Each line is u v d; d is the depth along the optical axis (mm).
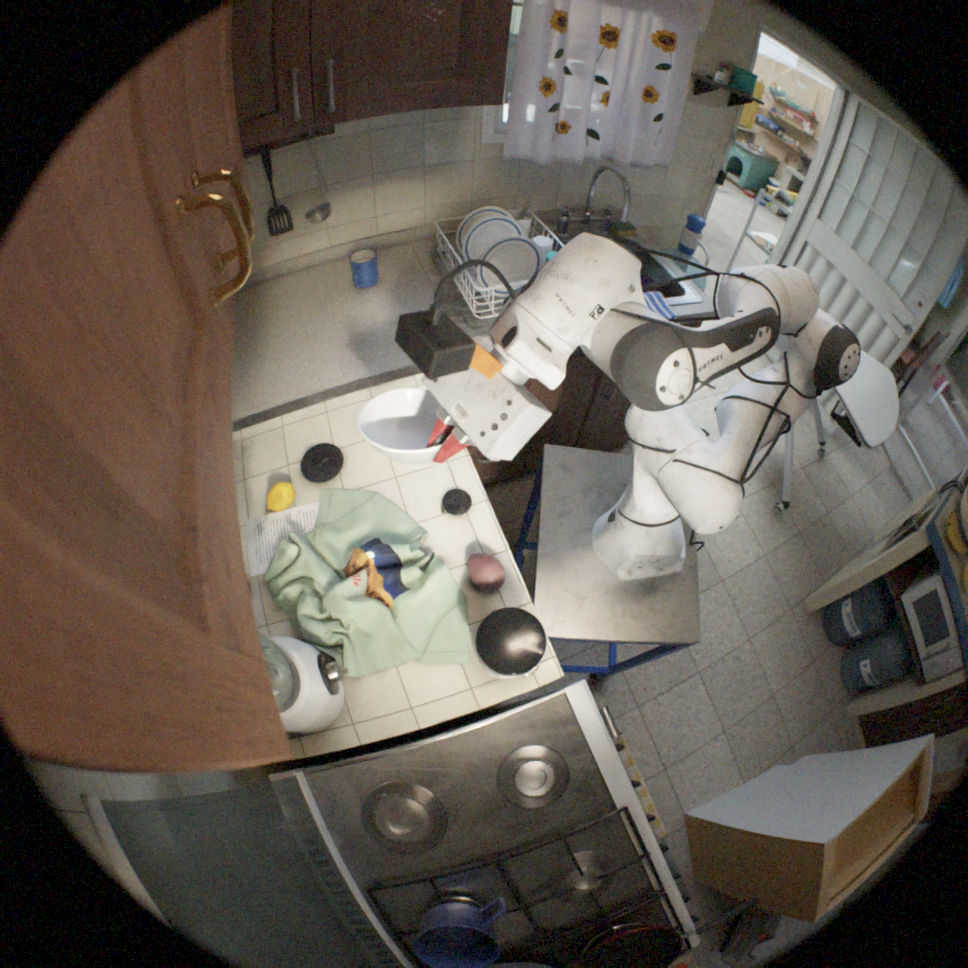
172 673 125
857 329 1804
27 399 71
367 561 818
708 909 1018
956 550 876
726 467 623
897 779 584
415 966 415
